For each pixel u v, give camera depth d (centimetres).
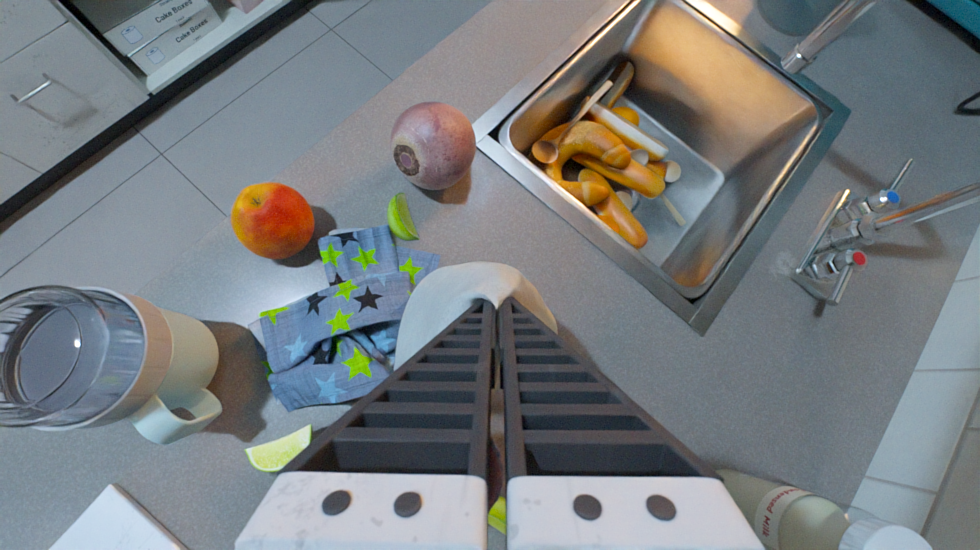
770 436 42.2
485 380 9.4
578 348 42.6
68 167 130.8
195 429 32.6
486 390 9.0
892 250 50.0
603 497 6.2
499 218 45.6
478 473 6.6
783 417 42.9
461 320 12.9
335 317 37.2
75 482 34.8
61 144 119.8
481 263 23.1
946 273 50.0
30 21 96.0
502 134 48.5
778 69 55.8
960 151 55.7
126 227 129.5
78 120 119.2
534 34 53.1
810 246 47.2
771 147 62.5
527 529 5.7
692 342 44.1
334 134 46.3
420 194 45.4
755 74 57.3
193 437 36.7
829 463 42.1
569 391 9.0
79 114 118.3
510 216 45.8
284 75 150.2
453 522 5.8
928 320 47.9
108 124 126.7
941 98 58.1
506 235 45.2
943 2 59.4
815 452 42.2
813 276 45.8
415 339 22.8
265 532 5.6
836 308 47.0
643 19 61.9
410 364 10.2
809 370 44.6
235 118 143.6
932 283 49.4
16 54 98.1
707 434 41.6
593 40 53.8
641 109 75.6
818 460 42.0
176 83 140.4
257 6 143.3
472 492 6.3
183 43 133.6
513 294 15.8
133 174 134.4
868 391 44.7
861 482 41.9
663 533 5.6
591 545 5.4
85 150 131.5
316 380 35.9
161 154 137.2
